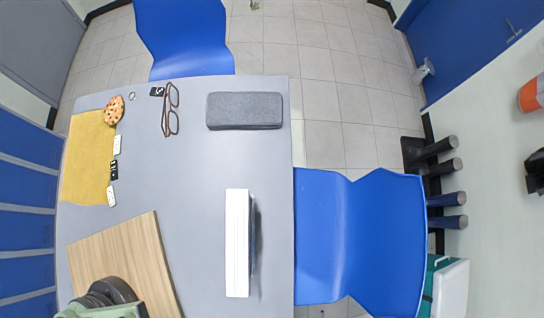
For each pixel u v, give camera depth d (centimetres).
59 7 92.5
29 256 62.3
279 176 41.5
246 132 43.1
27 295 52.3
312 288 62.0
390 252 45.5
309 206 69.0
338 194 69.0
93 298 23.6
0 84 48.1
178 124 42.5
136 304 20.8
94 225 36.5
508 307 36.0
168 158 41.1
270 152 42.4
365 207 59.6
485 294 55.6
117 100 42.1
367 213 58.5
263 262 37.7
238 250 26.1
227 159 41.7
